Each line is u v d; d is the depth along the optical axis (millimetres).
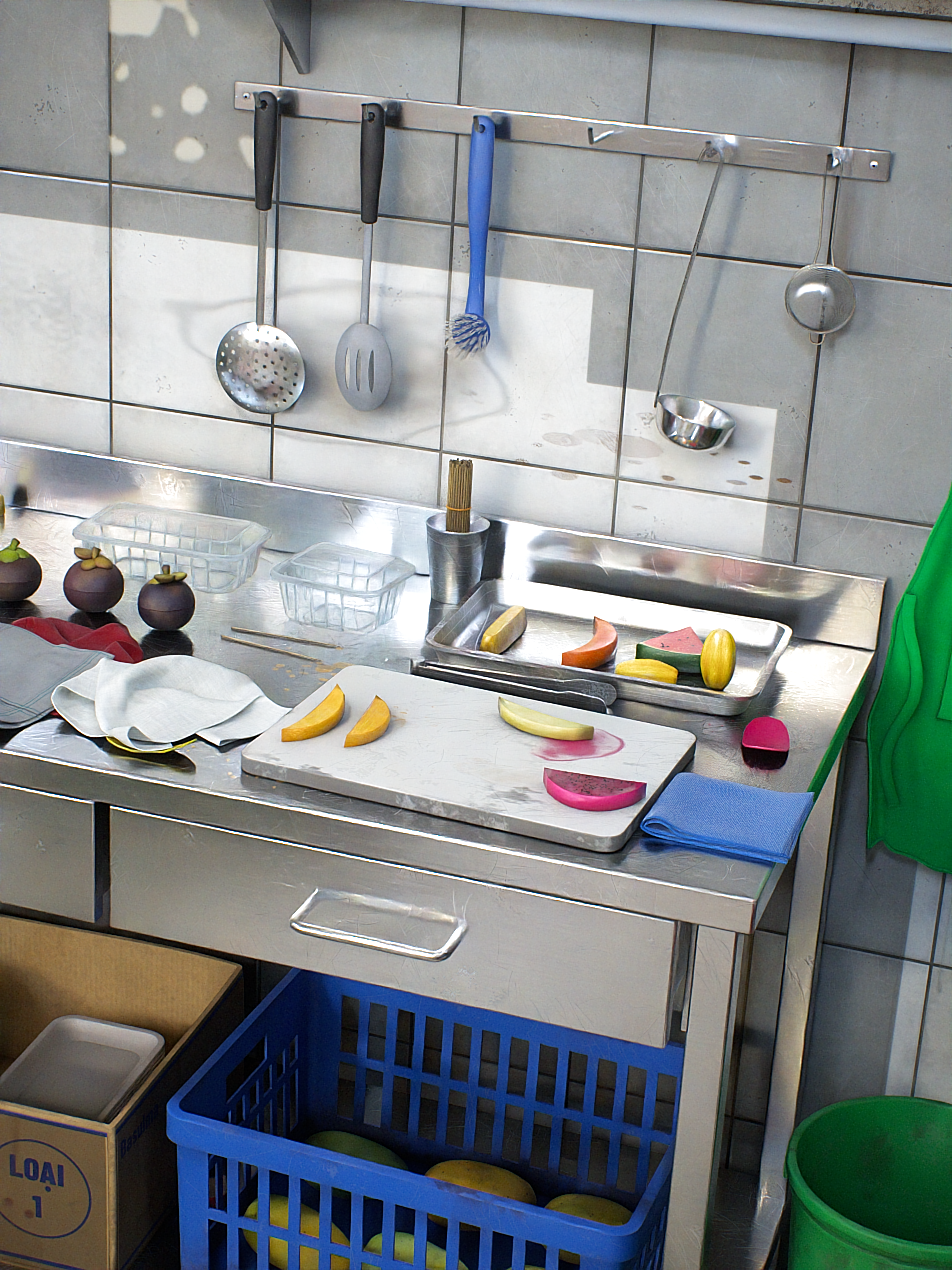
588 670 2242
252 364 2499
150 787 2034
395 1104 2758
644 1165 2536
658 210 2349
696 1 2190
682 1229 2044
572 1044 2522
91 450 2657
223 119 2467
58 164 2548
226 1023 2610
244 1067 2815
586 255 2389
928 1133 2247
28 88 2528
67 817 2086
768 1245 2539
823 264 2283
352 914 2023
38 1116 2354
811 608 2421
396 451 2534
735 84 2282
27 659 2238
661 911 1912
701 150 2306
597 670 2317
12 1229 2413
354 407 2488
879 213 2279
